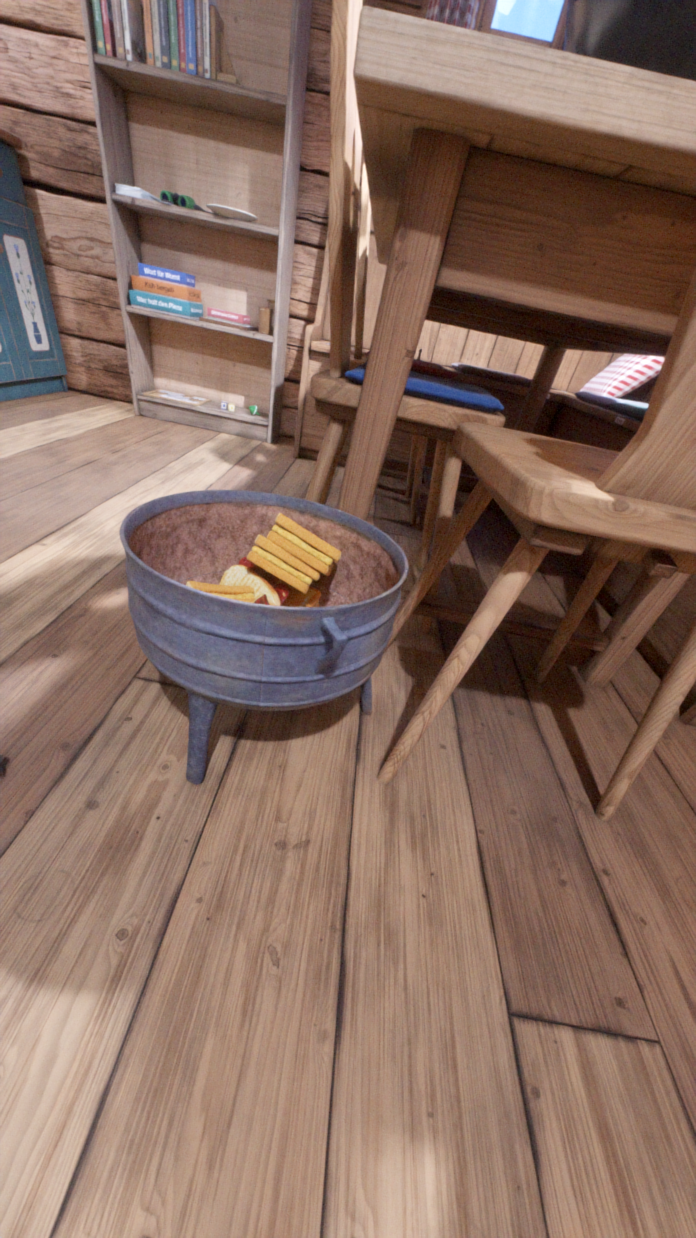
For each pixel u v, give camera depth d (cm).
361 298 129.3
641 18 45.4
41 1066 38.2
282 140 173.1
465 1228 35.1
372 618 49.2
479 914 55.0
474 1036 45.1
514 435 60.2
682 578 81.6
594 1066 44.8
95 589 96.8
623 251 56.4
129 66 151.3
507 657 103.6
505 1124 40.3
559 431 187.9
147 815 57.8
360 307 131.2
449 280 60.3
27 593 91.5
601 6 46.4
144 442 191.9
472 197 54.8
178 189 185.8
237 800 61.8
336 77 56.3
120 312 218.5
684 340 31.2
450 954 50.8
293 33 142.5
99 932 46.7
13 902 47.5
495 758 76.8
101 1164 34.6
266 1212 34.1
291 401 235.7
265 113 162.5
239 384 232.2
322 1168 36.3
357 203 78.9
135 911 48.8
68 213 196.5
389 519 166.7
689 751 87.5
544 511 39.5
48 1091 37.1
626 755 63.2
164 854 54.2
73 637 83.1
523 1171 38.1
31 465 148.2
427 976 48.6
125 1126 36.3
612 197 53.4
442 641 104.8
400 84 43.3
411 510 164.9
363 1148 37.6
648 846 67.6
